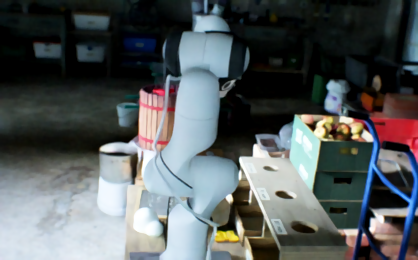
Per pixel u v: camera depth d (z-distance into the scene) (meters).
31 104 5.656
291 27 7.148
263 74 7.861
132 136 4.949
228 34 1.388
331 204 2.554
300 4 7.546
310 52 7.296
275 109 6.168
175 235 1.411
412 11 7.120
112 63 7.460
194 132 1.283
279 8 7.563
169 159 1.331
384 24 7.831
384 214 2.547
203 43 1.284
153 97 3.300
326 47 7.841
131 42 6.998
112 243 3.167
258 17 7.548
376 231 2.594
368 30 7.832
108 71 7.004
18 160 4.228
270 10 7.557
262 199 1.739
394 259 2.659
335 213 2.576
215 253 1.662
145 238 1.741
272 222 1.595
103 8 7.269
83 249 3.082
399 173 3.061
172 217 1.416
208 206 1.381
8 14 6.525
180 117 1.284
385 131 3.963
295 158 2.796
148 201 1.977
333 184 2.524
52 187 3.816
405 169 3.127
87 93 6.223
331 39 7.809
